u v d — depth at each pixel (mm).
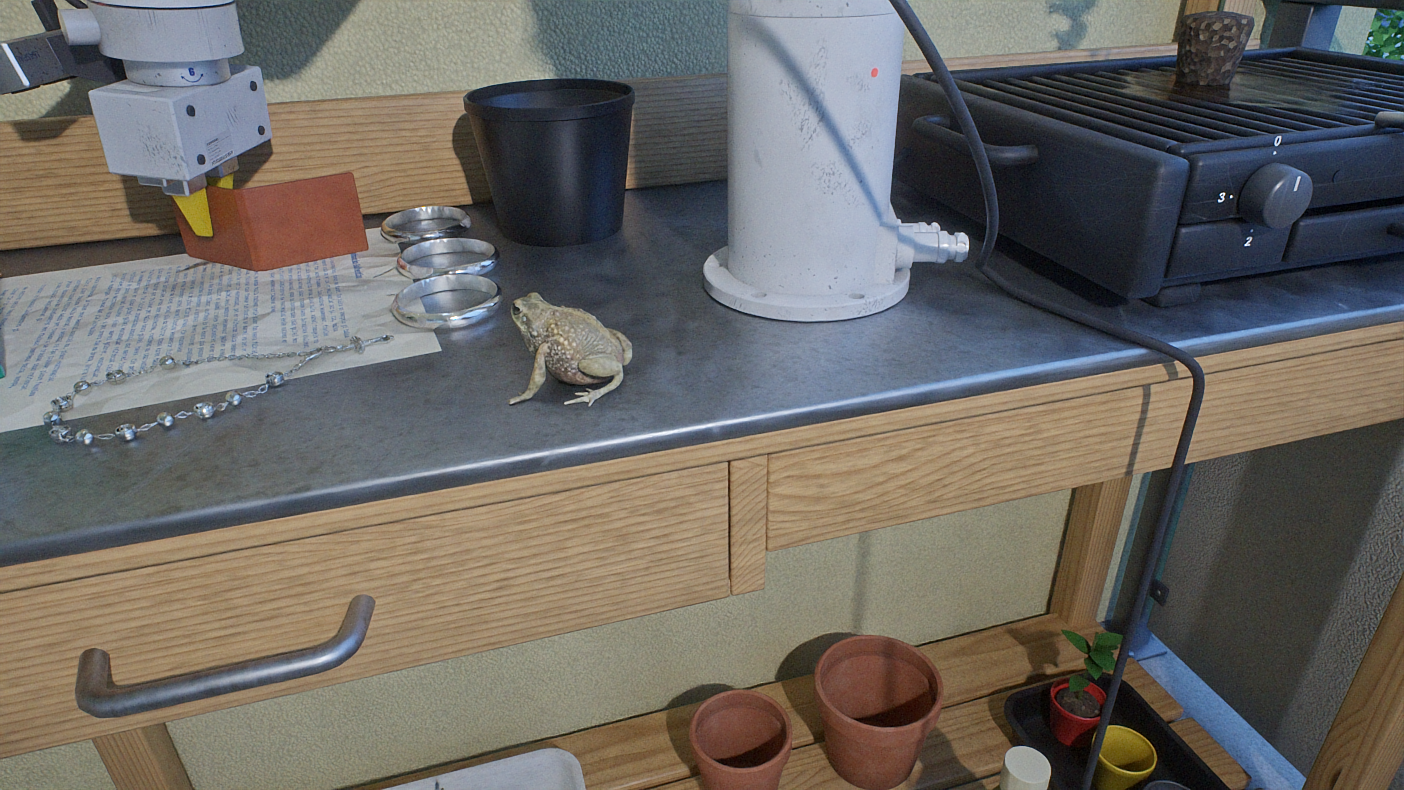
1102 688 1077
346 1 670
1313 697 995
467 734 1047
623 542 434
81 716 390
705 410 406
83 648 375
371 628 414
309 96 692
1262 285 527
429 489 370
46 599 361
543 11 713
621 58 747
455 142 671
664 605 461
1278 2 912
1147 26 880
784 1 430
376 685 974
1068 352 453
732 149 492
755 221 492
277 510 354
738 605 1081
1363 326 497
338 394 426
